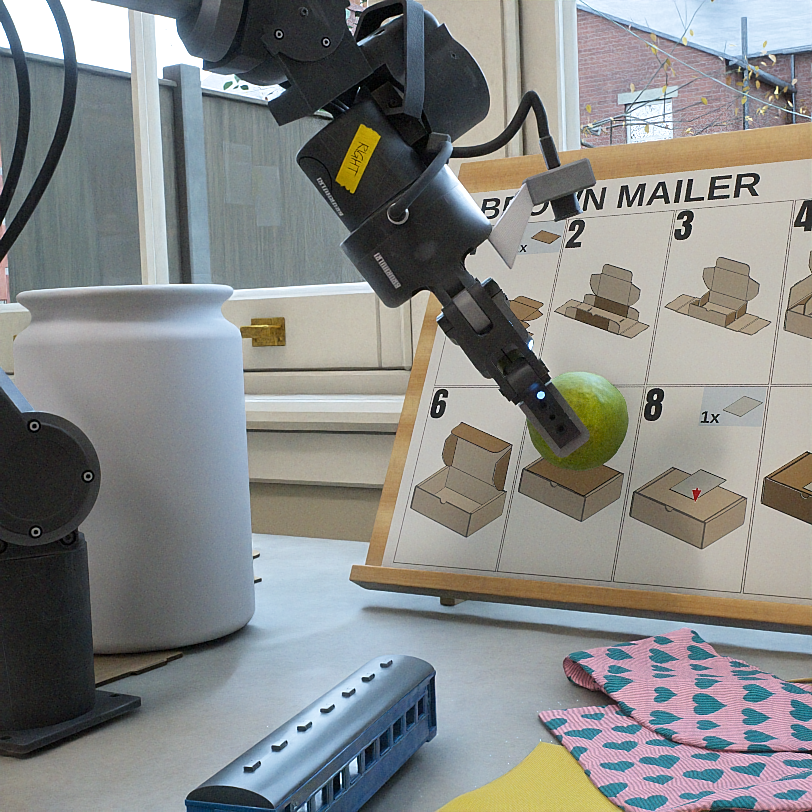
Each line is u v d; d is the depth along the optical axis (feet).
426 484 2.813
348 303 4.380
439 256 2.163
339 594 2.889
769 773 1.638
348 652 2.380
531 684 2.128
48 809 1.654
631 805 1.560
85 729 1.980
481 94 2.293
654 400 2.605
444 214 2.170
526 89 3.940
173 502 2.378
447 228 2.167
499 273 2.954
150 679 2.249
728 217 2.695
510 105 3.902
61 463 1.891
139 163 4.883
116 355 2.331
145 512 2.358
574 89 3.913
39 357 2.371
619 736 1.817
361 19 2.312
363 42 2.217
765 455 2.431
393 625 2.576
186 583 2.397
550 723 1.891
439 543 2.731
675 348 2.630
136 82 4.857
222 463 2.456
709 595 2.374
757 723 1.817
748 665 2.155
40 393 2.377
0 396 1.841
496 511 2.690
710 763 1.692
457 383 2.884
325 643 2.453
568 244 2.885
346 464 4.005
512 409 2.777
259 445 4.197
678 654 2.136
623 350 2.693
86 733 1.961
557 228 2.921
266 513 4.272
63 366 2.345
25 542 1.872
